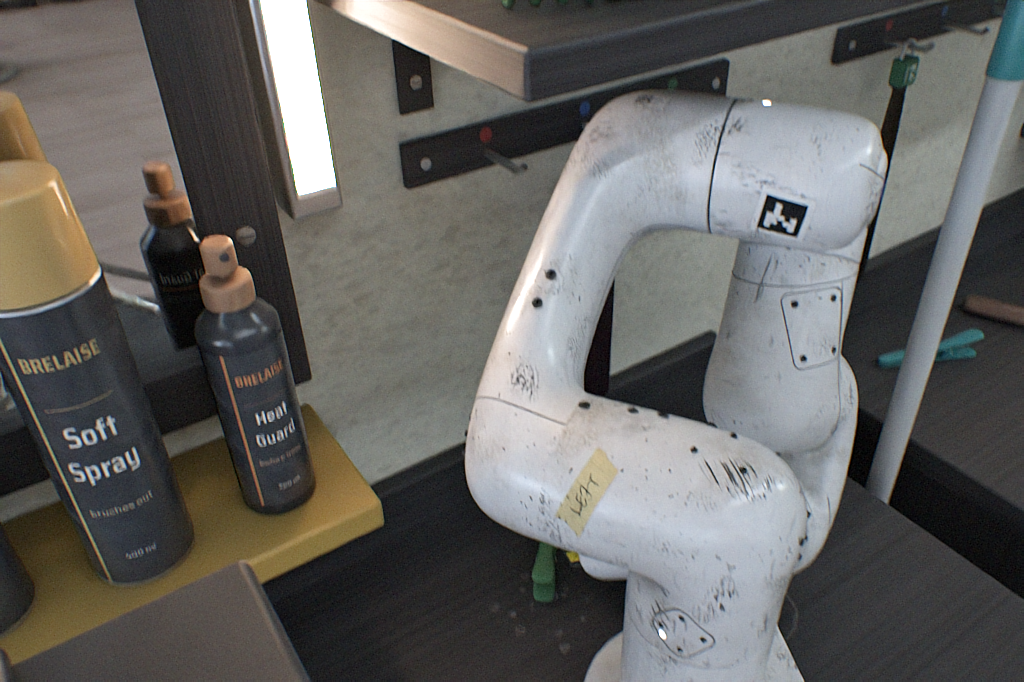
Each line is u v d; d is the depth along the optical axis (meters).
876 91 0.832
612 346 0.788
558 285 0.445
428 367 0.671
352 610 0.662
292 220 0.544
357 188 0.560
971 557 0.799
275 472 0.504
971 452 0.788
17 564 0.459
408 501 0.702
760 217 0.461
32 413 0.409
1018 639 0.623
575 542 0.407
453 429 0.721
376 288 0.606
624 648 0.469
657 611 0.418
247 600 0.186
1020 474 0.762
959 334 0.905
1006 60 0.560
